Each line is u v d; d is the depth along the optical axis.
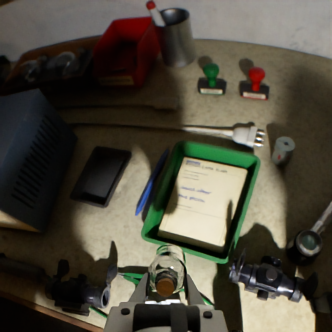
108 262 0.431
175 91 0.406
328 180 0.337
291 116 0.350
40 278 0.443
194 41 0.396
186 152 0.388
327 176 0.337
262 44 0.364
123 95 0.434
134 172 0.423
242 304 0.373
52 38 0.458
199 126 0.393
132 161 0.424
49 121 0.362
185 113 0.400
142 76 0.408
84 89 0.455
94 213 0.440
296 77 0.343
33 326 1.500
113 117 0.438
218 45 0.382
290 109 0.350
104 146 0.440
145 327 0.144
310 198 0.346
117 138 0.434
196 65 0.395
